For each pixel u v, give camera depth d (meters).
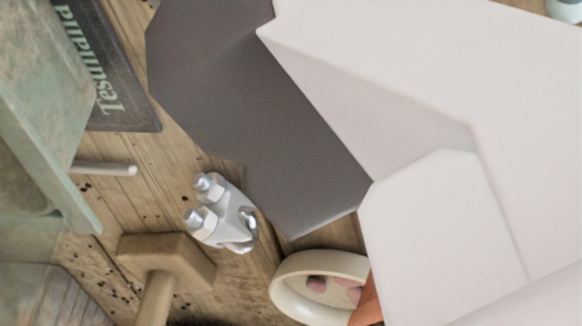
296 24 0.055
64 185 0.349
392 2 0.051
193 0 0.063
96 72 0.390
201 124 0.061
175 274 0.511
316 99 0.059
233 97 0.060
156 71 0.060
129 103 0.405
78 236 0.533
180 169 0.450
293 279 0.513
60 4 0.358
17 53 0.332
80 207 0.361
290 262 0.484
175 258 0.495
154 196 0.477
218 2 0.061
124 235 0.516
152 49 0.062
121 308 0.610
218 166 0.441
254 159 0.064
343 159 0.065
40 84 0.348
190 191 0.465
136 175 0.463
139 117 0.412
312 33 0.053
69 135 0.371
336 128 0.062
